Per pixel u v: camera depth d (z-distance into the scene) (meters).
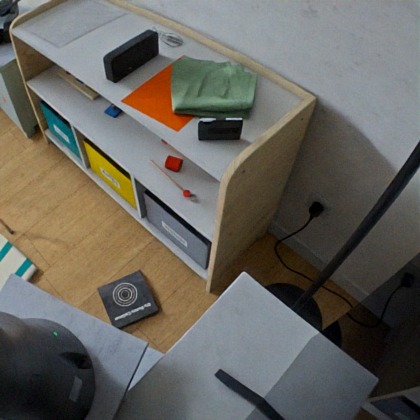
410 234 0.858
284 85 0.831
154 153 1.029
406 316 0.219
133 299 1.143
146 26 0.967
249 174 0.739
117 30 0.951
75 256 1.228
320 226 1.116
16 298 0.643
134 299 1.143
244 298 0.716
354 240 0.641
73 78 1.185
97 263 1.220
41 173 1.414
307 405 0.280
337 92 0.760
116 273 1.207
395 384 0.154
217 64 0.860
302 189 1.067
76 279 1.182
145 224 1.217
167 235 1.177
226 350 0.657
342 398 0.215
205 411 0.591
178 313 1.147
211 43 0.900
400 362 0.171
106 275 1.199
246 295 0.720
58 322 0.627
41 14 1.030
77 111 1.110
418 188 0.756
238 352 0.656
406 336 0.192
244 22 0.804
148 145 1.044
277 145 0.769
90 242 1.262
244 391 0.580
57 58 0.868
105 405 0.554
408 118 0.667
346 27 0.633
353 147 0.829
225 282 1.216
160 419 0.577
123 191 1.211
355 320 0.372
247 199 0.844
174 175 0.990
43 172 1.418
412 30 0.529
